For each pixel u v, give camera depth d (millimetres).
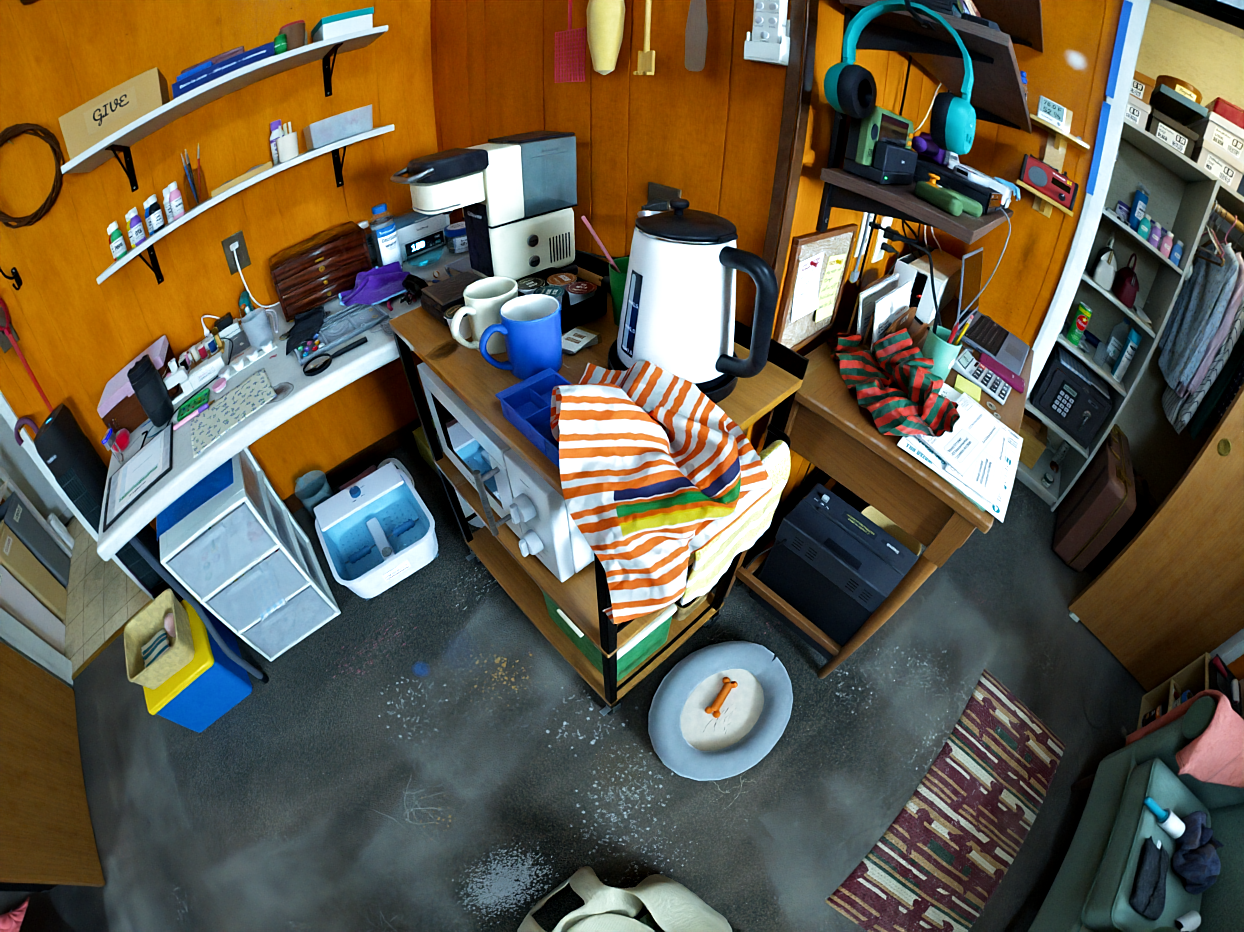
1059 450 1599
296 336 829
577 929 584
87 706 674
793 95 423
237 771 795
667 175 653
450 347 696
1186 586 655
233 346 873
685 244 465
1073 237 697
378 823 813
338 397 1376
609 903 625
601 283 804
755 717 1036
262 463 1257
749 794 930
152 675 665
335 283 954
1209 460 517
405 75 855
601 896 629
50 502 1053
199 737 821
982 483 599
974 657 1126
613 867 807
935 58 395
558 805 911
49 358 431
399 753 956
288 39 460
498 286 668
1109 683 934
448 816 861
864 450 718
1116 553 1217
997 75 313
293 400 721
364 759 926
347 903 625
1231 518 457
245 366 799
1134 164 636
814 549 1003
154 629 788
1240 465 404
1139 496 1054
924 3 233
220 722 882
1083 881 353
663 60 510
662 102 566
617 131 662
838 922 653
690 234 461
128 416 640
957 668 1109
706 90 505
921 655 1153
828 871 764
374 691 1061
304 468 1405
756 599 1286
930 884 667
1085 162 529
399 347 799
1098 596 1037
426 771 934
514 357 608
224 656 912
